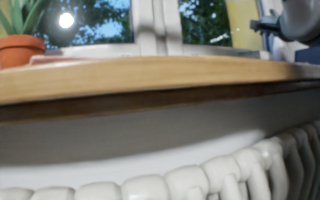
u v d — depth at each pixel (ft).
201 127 0.997
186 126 0.967
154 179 0.613
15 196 0.449
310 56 1.261
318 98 1.525
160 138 0.926
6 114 0.623
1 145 0.675
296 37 0.609
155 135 0.916
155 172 0.932
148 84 0.416
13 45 0.756
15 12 0.782
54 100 0.697
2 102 0.317
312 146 0.868
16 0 0.752
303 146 0.819
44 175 0.753
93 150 0.826
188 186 0.590
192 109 0.970
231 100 0.997
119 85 0.396
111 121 0.844
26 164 0.722
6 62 0.772
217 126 1.033
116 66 0.391
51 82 0.349
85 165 0.817
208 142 1.021
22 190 0.493
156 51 1.695
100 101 0.754
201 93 0.899
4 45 0.733
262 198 0.607
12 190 0.474
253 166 0.682
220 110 1.031
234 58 0.493
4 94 0.315
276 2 2.179
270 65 0.546
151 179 0.612
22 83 0.328
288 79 0.597
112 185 0.584
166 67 0.426
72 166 0.797
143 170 0.910
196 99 0.892
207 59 0.460
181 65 0.437
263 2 2.155
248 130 1.125
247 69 0.508
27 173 0.724
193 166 0.690
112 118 0.845
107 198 0.524
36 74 0.337
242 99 1.084
